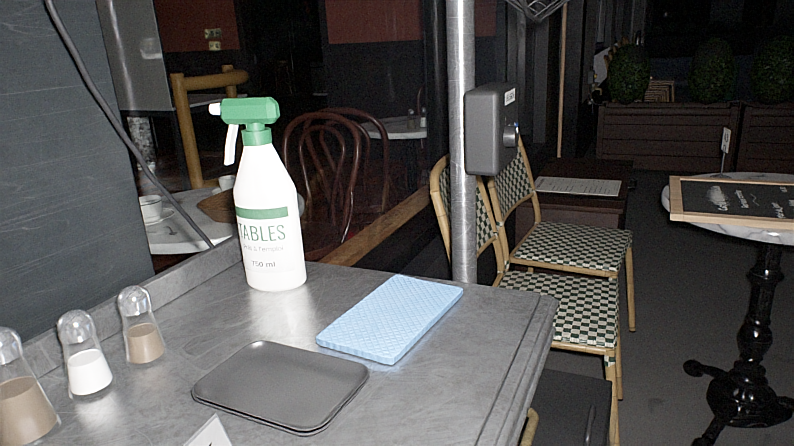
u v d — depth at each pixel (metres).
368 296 0.696
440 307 0.660
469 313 0.662
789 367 2.029
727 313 2.415
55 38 0.594
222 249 0.815
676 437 1.725
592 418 1.073
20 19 0.560
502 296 0.698
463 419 0.484
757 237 1.349
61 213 0.617
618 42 5.507
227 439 0.441
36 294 0.599
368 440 0.466
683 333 2.284
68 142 0.617
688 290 2.635
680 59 15.916
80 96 0.625
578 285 1.745
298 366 0.564
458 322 0.643
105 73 0.651
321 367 0.558
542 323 0.637
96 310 0.636
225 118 0.698
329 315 0.676
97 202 0.656
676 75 11.849
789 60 4.039
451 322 0.644
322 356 0.564
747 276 2.739
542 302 0.680
